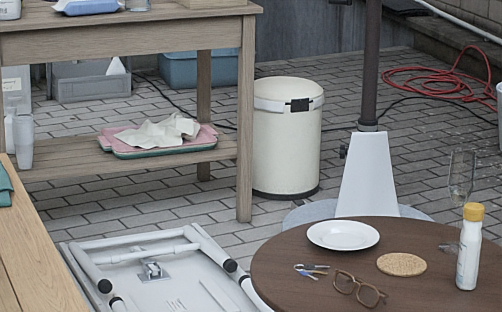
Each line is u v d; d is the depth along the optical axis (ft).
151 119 14.997
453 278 6.360
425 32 19.083
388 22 20.583
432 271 6.455
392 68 18.171
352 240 6.862
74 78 15.646
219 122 14.918
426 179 12.849
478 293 6.162
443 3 20.346
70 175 10.606
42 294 6.380
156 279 9.857
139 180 12.604
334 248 6.617
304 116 11.767
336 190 12.416
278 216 11.609
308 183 12.115
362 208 10.439
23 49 9.847
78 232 11.049
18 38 9.791
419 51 19.491
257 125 11.876
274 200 12.068
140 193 12.192
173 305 9.377
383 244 6.846
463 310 5.950
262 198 12.125
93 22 9.937
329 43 23.264
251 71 10.830
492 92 16.728
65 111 15.303
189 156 11.158
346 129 14.725
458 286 6.214
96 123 14.762
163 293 9.607
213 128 12.118
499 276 6.390
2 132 10.003
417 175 12.970
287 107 11.667
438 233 7.034
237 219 11.456
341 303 6.025
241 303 9.453
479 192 12.434
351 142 10.331
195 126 11.623
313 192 12.223
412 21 19.494
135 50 10.298
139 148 11.199
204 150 11.333
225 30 10.601
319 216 11.029
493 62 17.106
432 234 7.016
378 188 10.448
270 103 11.664
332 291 6.174
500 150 13.979
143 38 10.288
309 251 6.721
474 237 6.074
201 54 12.041
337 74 17.667
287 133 11.775
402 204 12.021
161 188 12.368
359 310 5.943
